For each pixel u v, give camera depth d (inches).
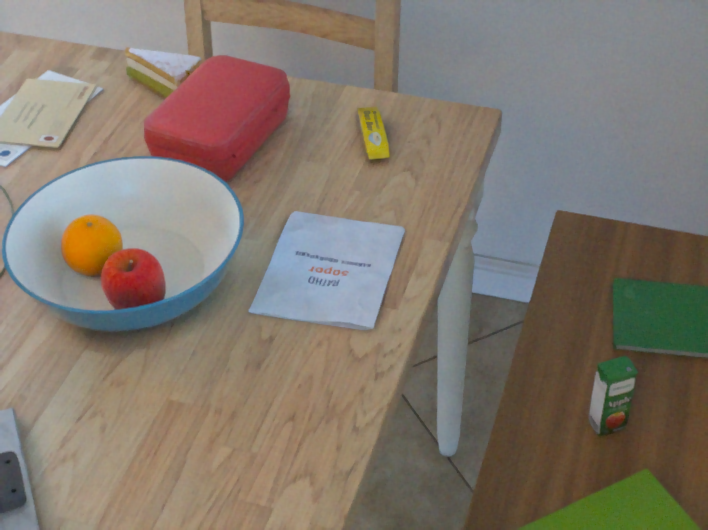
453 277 72.79
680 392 66.23
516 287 96.87
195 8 82.49
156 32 91.42
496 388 90.76
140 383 51.93
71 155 64.73
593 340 69.43
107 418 50.46
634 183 86.94
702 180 84.91
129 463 48.61
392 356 52.77
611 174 87.04
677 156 84.21
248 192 61.89
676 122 82.37
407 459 85.82
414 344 53.68
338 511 46.55
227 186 56.83
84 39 94.19
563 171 88.22
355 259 57.59
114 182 59.03
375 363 52.48
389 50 78.79
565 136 86.05
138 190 59.34
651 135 83.71
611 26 78.97
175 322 54.74
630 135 84.26
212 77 64.92
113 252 55.38
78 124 66.94
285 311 54.87
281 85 64.71
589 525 57.62
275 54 89.27
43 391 51.72
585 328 70.19
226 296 55.97
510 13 80.69
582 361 68.19
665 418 64.84
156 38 91.82
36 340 54.09
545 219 91.84
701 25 76.91
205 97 63.46
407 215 60.14
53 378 52.29
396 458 85.92
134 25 91.64
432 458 85.83
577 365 67.97
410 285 56.22
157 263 53.96
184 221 58.81
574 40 80.55
